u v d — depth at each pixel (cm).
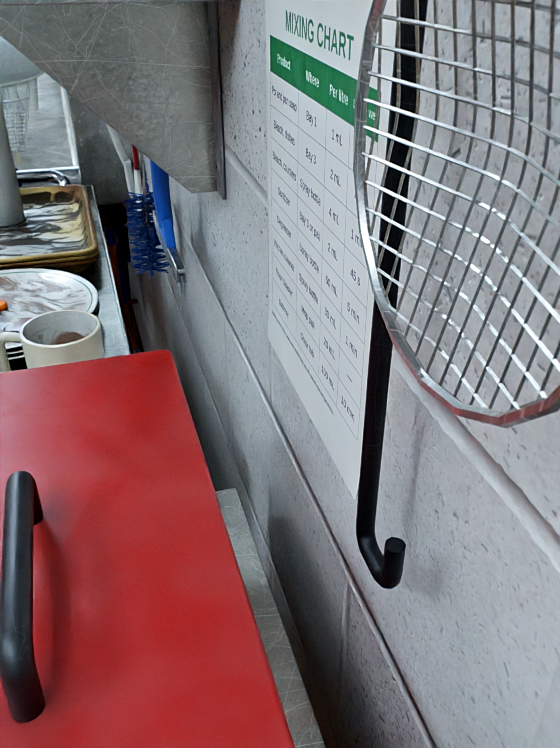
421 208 21.6
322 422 50.6
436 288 31.5
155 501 42.5
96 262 114.3
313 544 59.6
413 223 32.8
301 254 50.2
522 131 24.0
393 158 27.3
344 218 40.9
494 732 32.7
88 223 118.2
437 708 38.8
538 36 22.5
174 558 38.8
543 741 28.7
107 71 66.5
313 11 40.9
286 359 58.0
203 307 99.6
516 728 30.7
